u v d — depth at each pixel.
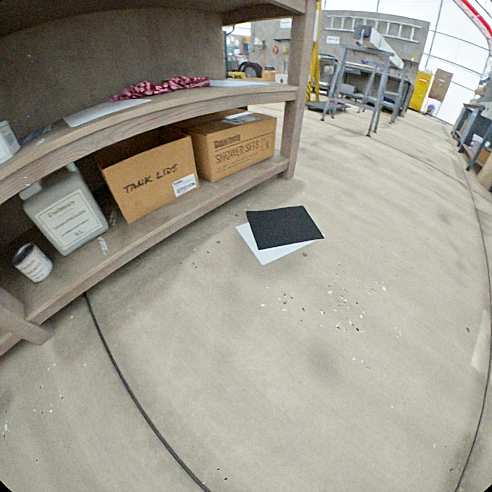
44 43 0.301
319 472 0.265
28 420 0.254
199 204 0.673
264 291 0.592
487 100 1.365
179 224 0.660
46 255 0.502
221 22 0.676
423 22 1.865
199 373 0.429
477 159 1.447
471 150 1.704
